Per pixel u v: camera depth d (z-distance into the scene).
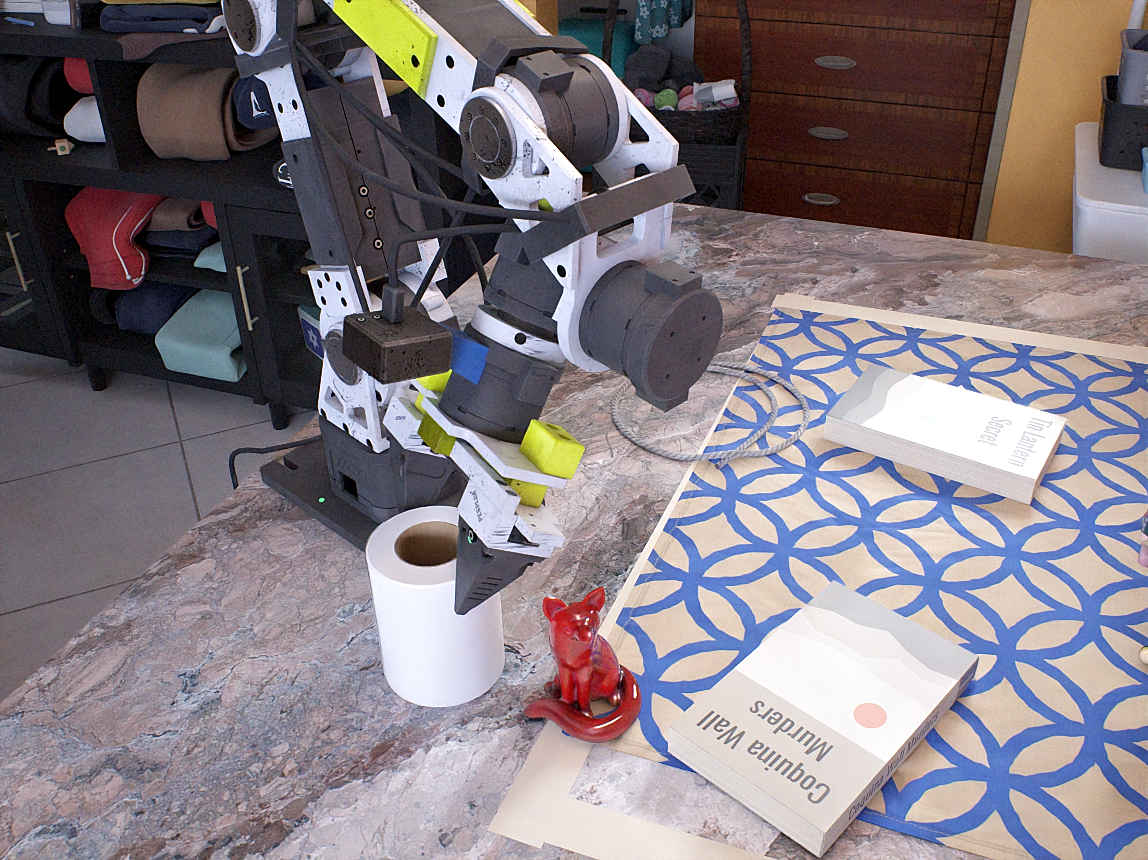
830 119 2.946
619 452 0.879
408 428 0.639
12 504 2.117
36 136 2.281
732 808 0.578
